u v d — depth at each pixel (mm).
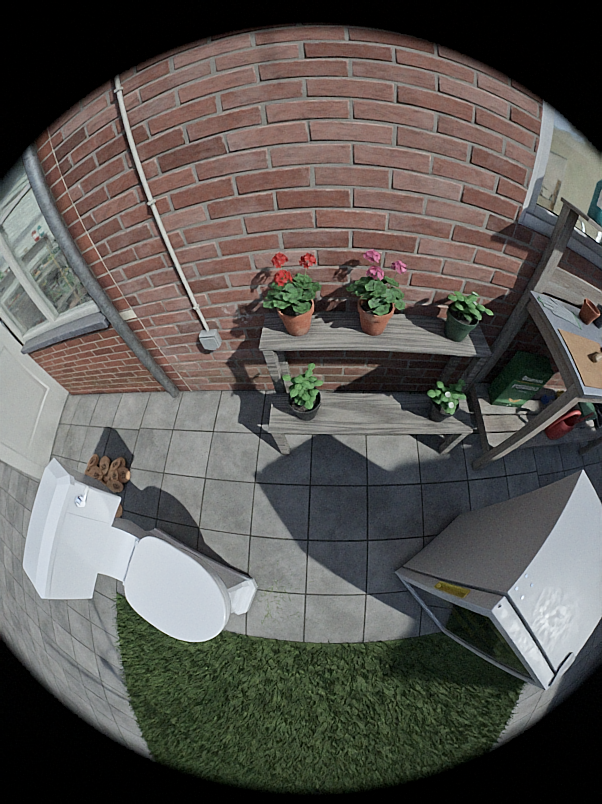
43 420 1385
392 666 804
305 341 937
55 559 439
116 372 1420
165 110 257
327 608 1009
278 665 852
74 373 1411
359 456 1362
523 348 1067
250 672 825
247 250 770
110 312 895
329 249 768
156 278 836
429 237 677
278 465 1363
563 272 582
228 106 302
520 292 779
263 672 827
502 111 178
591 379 502
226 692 738
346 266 826
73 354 1214
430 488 1252
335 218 659
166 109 254
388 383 1473
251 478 1337
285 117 357
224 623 644
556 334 600
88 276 702
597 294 576
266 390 1584
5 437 930
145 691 639
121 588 1016
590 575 271
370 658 850
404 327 950
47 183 270
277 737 552
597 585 244
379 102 294
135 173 427
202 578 718
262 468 1360
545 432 1119
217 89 238
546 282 645
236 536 1197
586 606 227
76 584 508
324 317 990
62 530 492
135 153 353
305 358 1309
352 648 890
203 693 716
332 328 960
